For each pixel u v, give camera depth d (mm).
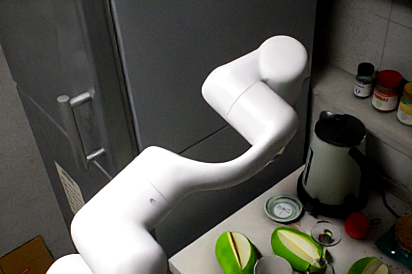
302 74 713
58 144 1346
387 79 1263
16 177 1820
